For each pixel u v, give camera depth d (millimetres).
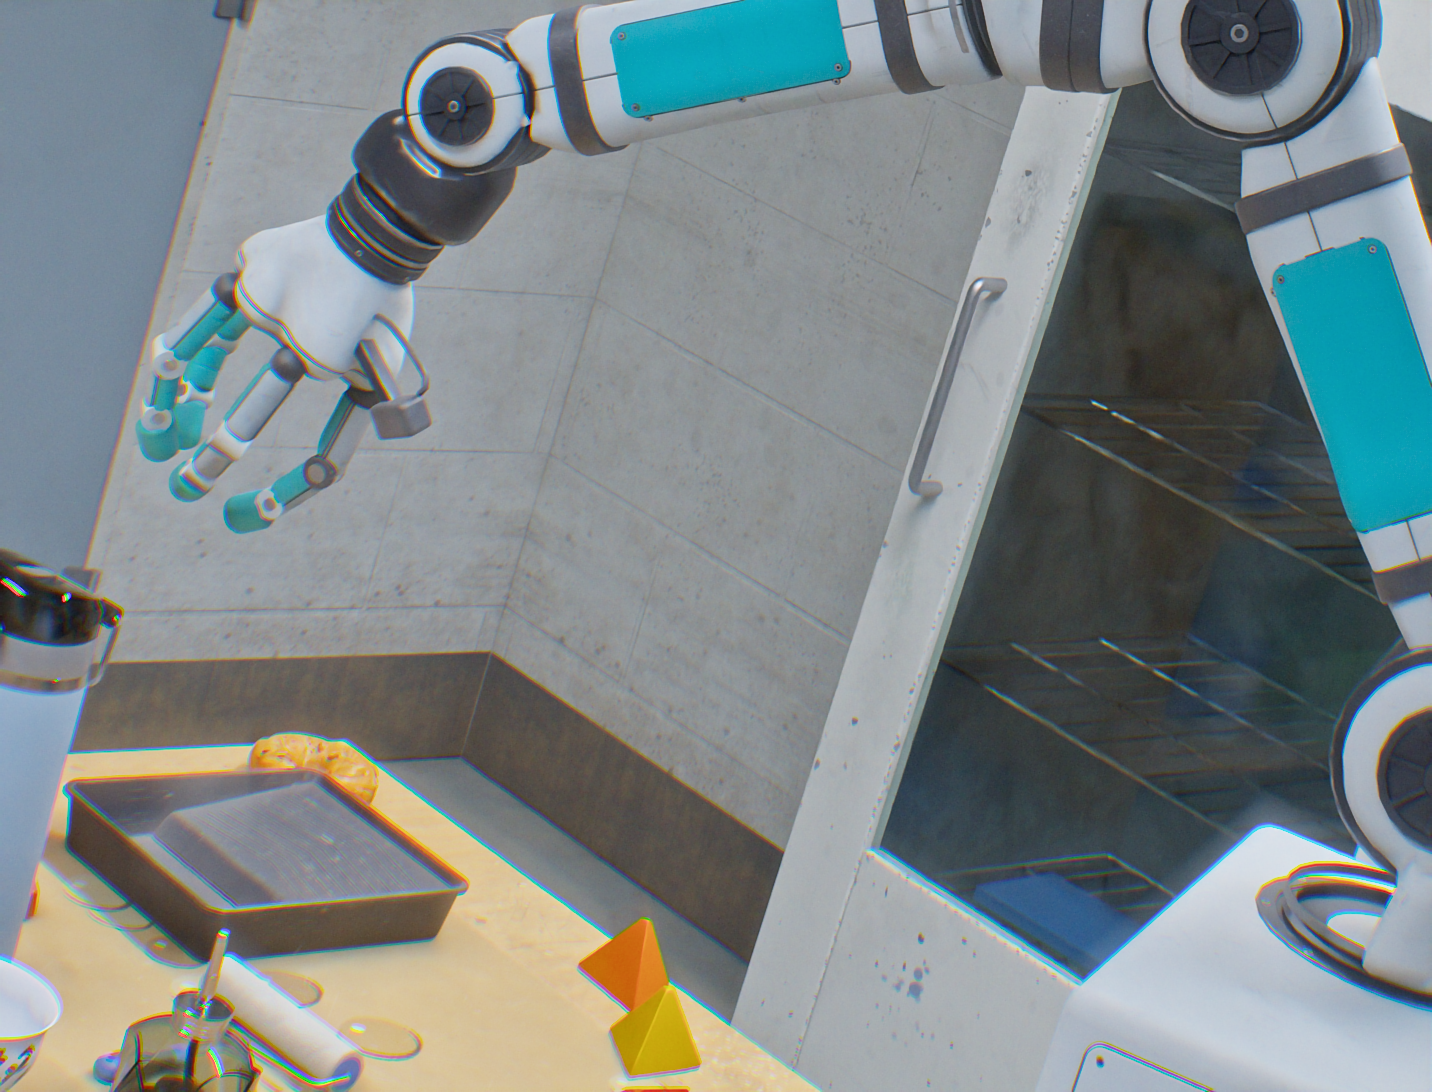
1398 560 1679
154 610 4495
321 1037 2009
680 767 4710
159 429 1879
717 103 1787
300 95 4413
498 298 4764
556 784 4855
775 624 4626
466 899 2331
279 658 4676
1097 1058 1554
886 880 3695
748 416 4691
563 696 4862
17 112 4113
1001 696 3705
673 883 4698
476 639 4934
